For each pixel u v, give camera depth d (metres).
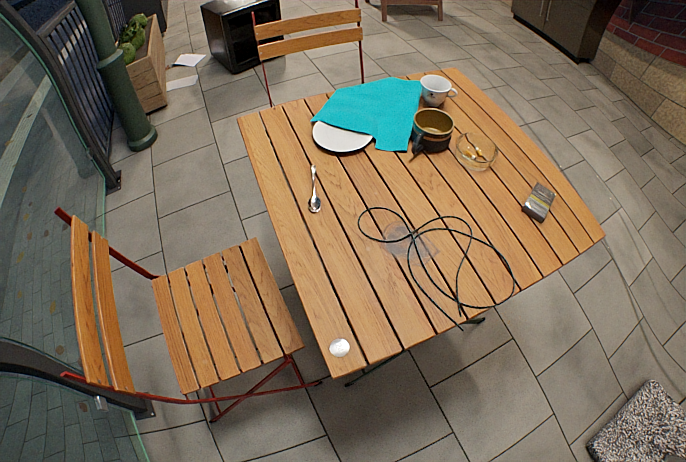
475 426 1.086
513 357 1.224
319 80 2.233
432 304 0.606
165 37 2.933
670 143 2.027
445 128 0.826
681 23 1.803
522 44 2.690
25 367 0.537
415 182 0.771
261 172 0.788
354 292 0.624
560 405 1.078
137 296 1.401
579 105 2.169
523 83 2.266
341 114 0.865
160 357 1.252
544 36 2.833
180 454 1.026
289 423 1.126
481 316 1.330
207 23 2.187
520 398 1.126
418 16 2.892
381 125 0.860
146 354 1.255
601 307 1.298
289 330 0.863
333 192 0.750
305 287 0.631
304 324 1.338
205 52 2.590
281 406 1.161
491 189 0.747
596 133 1.988
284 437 1.096
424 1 2.696
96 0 1.086
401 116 0.876
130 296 1.401
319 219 0.712
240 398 0.920
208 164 1.827
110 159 1.911
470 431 1.077
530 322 1.299
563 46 2.595
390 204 0.729
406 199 0.735
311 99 0.935
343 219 0.711
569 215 0.704
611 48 2.317
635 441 0.888
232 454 1.049
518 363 1.208
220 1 2.103
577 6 2.116
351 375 1.224
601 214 1.592
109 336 0.599
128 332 1.305
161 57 2.317
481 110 0.906
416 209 0.721
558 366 1.177
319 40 1.225
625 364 1.114
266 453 1.058
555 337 1.251
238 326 0.869
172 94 2.252
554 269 0.632
